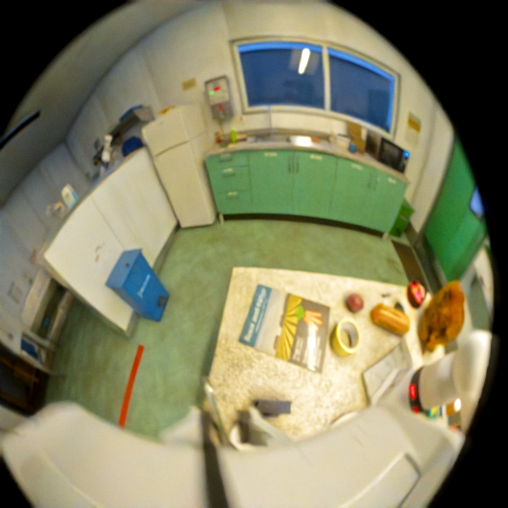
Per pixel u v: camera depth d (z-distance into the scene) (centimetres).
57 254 62.3
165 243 199.1
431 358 20.8
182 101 117.4
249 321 51.5
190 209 192.1
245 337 49.2
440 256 57.3
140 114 109.1
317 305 48.4
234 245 180.6
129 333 146.4
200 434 7.7
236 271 63.6
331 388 35.4
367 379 31.2
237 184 157.2
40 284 140.0
